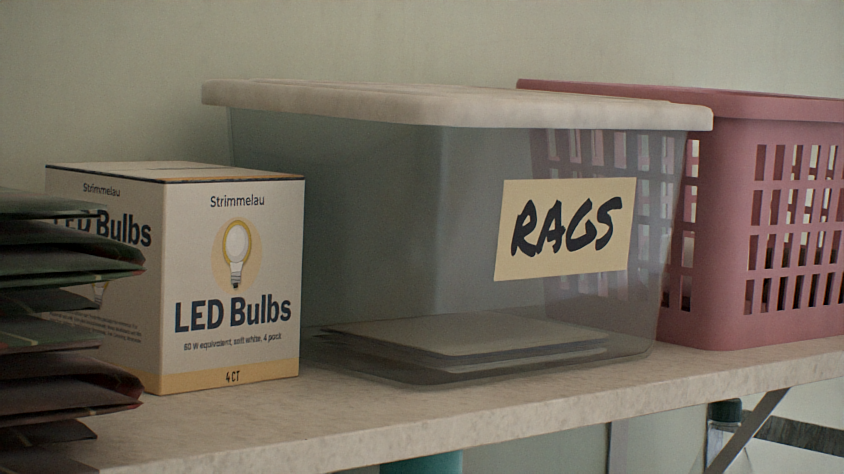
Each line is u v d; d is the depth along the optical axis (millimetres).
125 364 1117
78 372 922
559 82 1472
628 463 1730
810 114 1407
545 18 1586
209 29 1312
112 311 1124
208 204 1115
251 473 978
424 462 1356
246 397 1113
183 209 1099
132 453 943
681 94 1376
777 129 1390
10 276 871
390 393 1153
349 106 1145
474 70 1524
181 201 1098
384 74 1447
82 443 958
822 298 1482
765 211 1399
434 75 1489
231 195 1130
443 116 1108
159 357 1095
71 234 938
